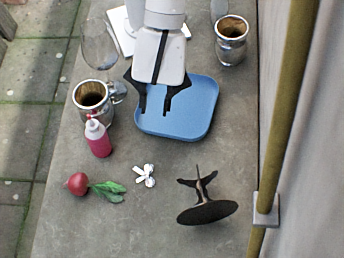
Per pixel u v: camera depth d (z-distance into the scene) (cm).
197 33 128.4
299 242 46.8
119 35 128.6
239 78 119.8
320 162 38.3
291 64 38.3
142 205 104.5
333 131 34.0
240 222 100.9
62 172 110.1
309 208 42.3
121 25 130.4
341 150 31.3
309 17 33.8
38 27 254.3
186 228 101.1
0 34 254.2
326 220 34.9
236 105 115.8
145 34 92.4
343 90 31.3
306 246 42.7
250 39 126.0
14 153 215.2
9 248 192.3
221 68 121.8
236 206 97.5
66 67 238.2
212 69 121.8
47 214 105.0
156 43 92.7
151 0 89.3
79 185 103.0
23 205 201.9
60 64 239.5
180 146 111.3
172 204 104.1
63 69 237.7
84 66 125.5
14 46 248.6
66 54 242.9
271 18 88.5
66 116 117.9
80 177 103.5
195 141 111.6
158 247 99.5
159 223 102.2
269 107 88.2
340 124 31.9
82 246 100.7
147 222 102.5
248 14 130.6
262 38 112.1
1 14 241.0
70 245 101.0
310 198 42.1
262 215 64.1
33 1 265.2
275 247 67.9
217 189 105.1
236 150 109.6
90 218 103.9
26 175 209.0
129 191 106.5
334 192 32.8
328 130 35.7
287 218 56.8
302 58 37.6
